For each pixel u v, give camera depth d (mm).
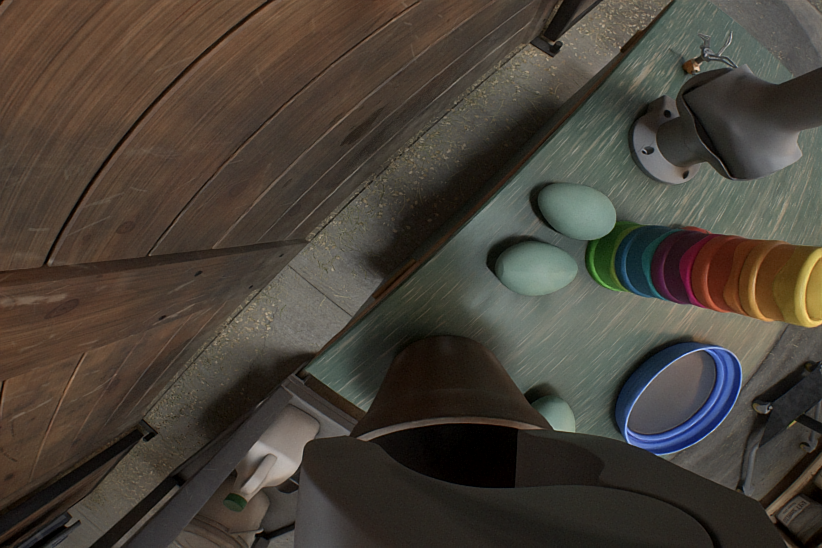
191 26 159
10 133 100
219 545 326
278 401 521
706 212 275
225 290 574
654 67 298
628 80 297
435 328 272
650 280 188
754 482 606
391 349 271
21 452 205
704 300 141
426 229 830
